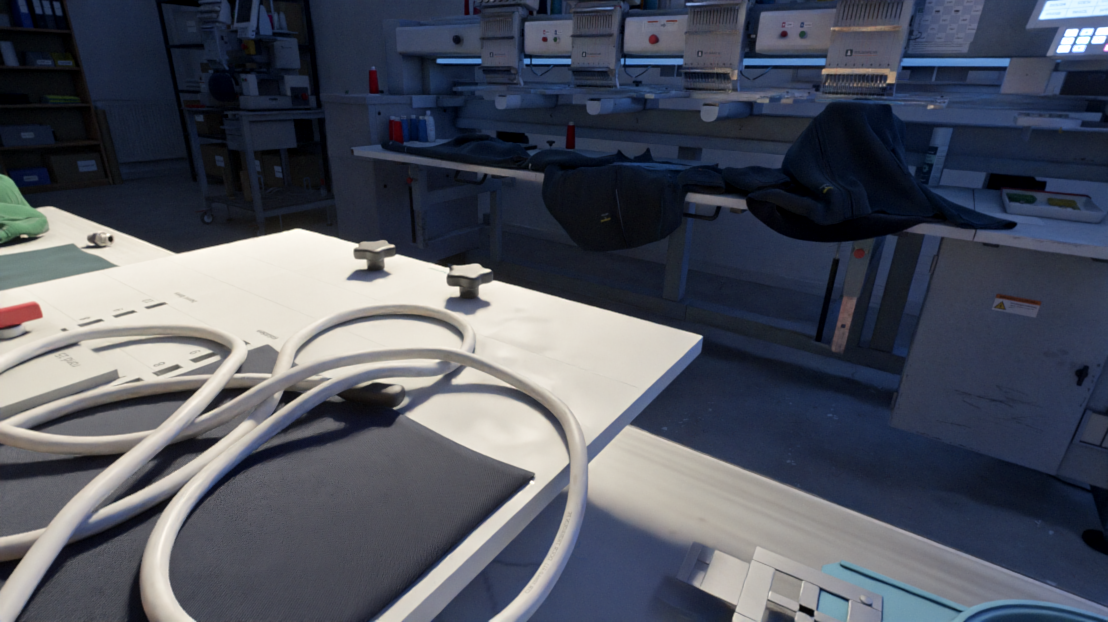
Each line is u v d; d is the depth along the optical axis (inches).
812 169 61.15
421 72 111.73
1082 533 60.31
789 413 81.47
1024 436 59.47
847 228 55.82
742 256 135.44
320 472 9.46
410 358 12.35
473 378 12.67
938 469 70.23
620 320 15.93
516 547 13.08
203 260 20.17
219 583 7.36
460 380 12.57
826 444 74.61
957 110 104.57
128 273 18.70
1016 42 61.78
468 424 10.98
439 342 14.35
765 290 130.04
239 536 8.12
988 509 63.72
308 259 20.54
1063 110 63.77
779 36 69.29
